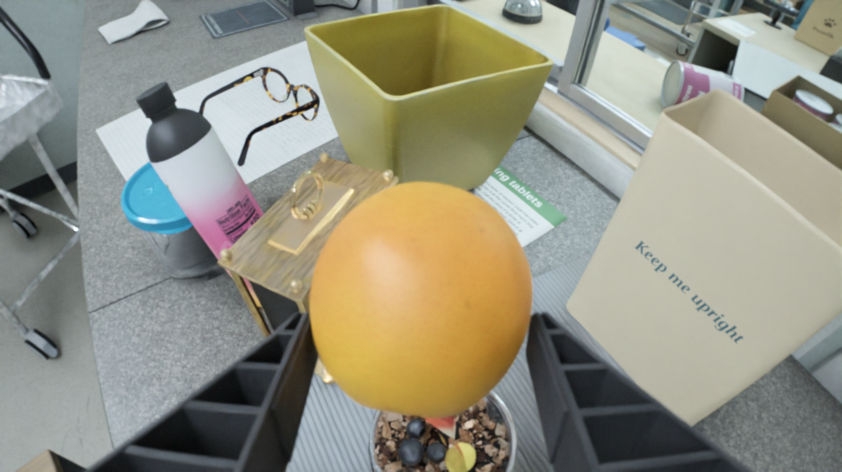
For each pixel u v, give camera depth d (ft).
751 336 0.806
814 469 0.990
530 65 1.412
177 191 0.984
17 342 4.229
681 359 1.005
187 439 0.313
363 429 1.077
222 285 1.367
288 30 2.711
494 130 1.421
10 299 4.607
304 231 0.978
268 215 1.036
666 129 0.821
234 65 2.370
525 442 1.066
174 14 2.993
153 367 1.162
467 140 1.385
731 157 0.978
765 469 1.002
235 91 2.164
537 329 0.398
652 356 1.092
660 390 1.105
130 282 1.353
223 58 2.435
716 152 0.746
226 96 2.130
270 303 1.051
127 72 2.350
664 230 0.925
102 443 3.634
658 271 0.981
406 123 1.166
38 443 3.524
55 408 3.791
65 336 4.358
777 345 0.750
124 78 2.299
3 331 4.300
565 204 1.686
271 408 0.311
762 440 1.059
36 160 5.543
